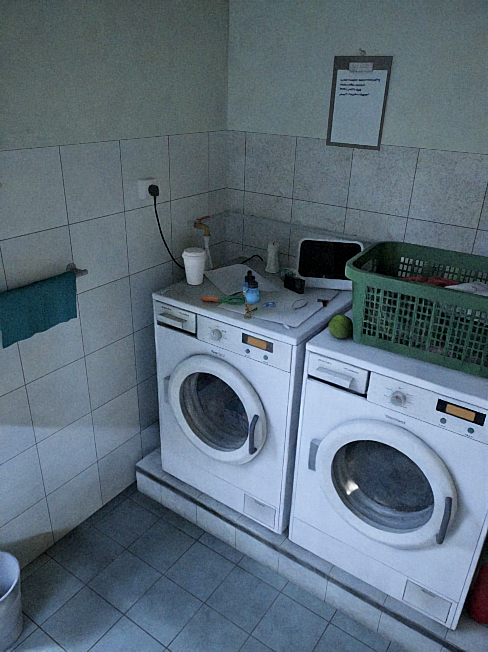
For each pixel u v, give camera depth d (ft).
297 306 5.814
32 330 5.247
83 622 5.814
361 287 4.712
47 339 5.786
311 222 7.133
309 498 5.765
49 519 6.580
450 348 4.662
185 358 6.151
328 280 6.301
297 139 6.827
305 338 5.268
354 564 5.717
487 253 5.963
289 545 6.255
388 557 5.395
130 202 6.251
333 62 6.217
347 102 6.239
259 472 6.095
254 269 6.922
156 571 6.440
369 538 5.309
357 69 6.022
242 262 7.111
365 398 4.912
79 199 5.629
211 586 6.273
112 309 6.490
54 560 6.542
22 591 6.139
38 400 5.915
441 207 6.079
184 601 6.083
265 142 7.115
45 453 6.221
